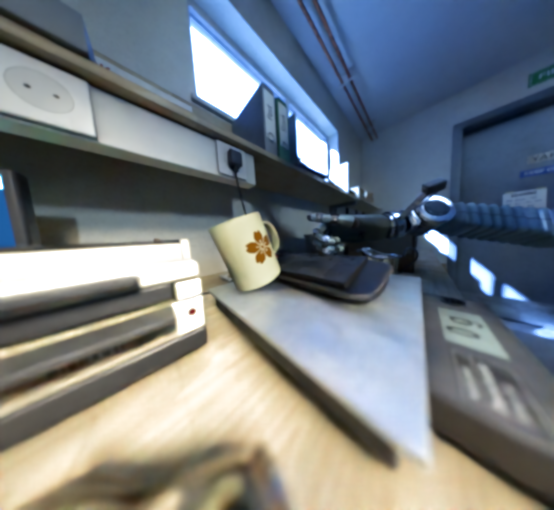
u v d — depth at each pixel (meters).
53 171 0.333
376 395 0.078
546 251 1.247
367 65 1.130
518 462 0.067
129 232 0.422
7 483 0.083
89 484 0.061
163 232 0.479
